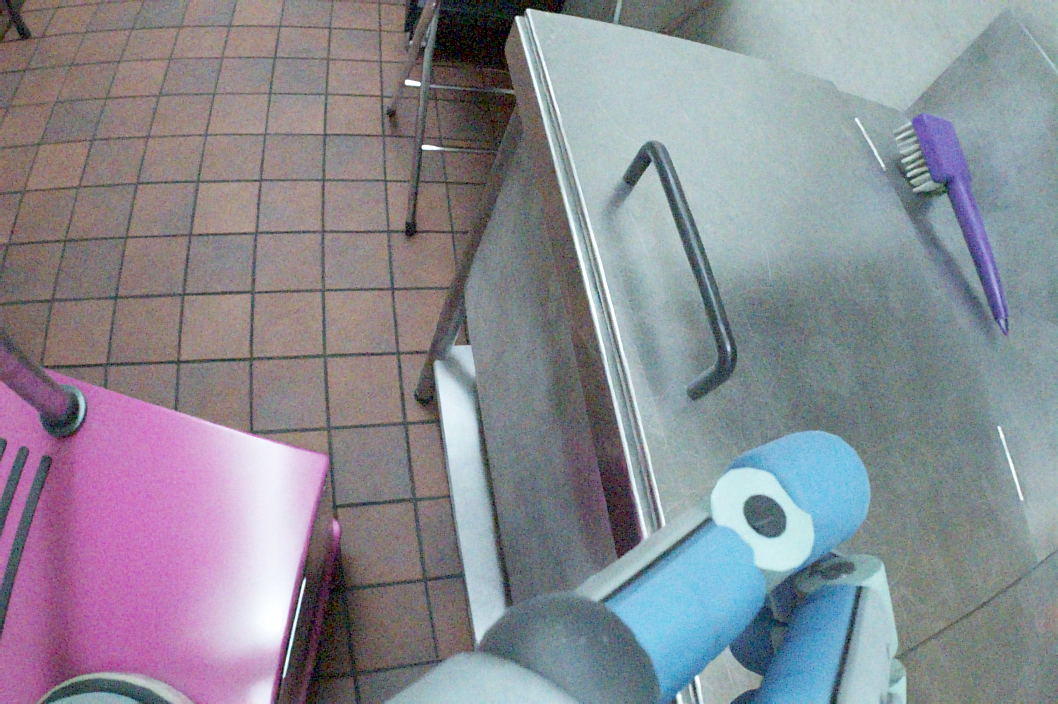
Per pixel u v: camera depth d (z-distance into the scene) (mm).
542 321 531
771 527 62
